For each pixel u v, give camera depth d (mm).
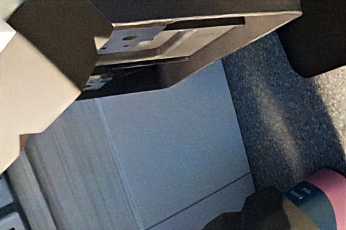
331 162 443
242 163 588
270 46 462
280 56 454
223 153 574
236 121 576
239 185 590
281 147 512
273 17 201
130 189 529
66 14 50
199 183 565
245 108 549
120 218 544
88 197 524
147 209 541
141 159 530
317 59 386
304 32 387
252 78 513
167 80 326
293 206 67
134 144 524
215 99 560
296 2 179
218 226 73
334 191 417
